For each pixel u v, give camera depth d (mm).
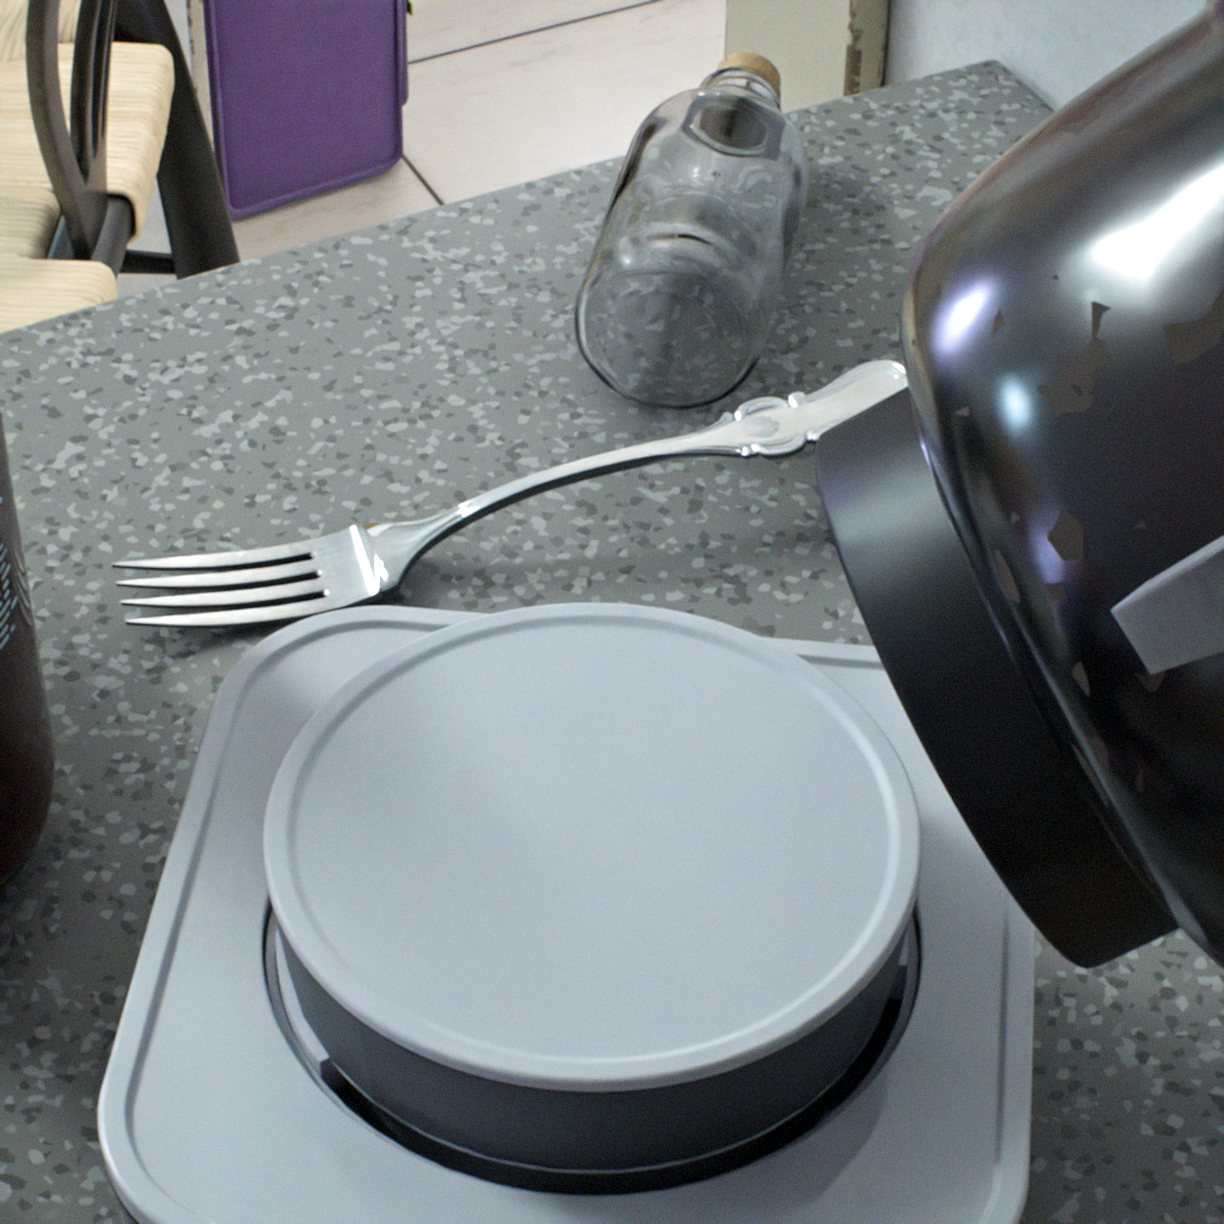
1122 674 287
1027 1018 416
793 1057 391
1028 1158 398
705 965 395
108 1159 394
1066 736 298
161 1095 404
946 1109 405
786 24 790
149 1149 397
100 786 528
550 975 393
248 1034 412
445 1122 395
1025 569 292
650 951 397
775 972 394
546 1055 383
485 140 2270
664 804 417
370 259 646
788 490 591
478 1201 392
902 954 425
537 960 395
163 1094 404
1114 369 287
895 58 766
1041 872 312
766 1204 393
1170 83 302
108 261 1422
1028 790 307
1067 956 324
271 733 456
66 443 599
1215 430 280
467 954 396
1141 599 276
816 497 590
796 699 432
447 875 406
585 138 2274
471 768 421
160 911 427
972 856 440
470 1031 386
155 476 591
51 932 503
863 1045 413
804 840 412
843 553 315
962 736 307
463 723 428
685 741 426
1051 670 293
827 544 580
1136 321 287
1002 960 425
